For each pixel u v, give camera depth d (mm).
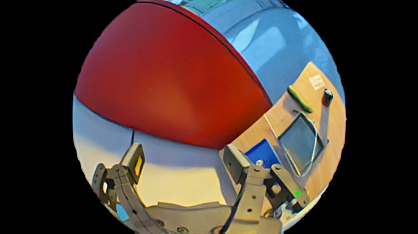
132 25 109
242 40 2062
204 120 458
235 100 432
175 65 259
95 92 169
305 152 256
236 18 2355
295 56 1042
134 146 76
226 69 318
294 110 339
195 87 333
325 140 181
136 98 279
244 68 356
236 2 1662
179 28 183
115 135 280
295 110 335
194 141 548
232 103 439
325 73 549
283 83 1189
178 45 220
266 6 1548
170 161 418
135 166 63
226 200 434
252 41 1821
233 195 494
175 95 329
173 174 379
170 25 167
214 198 406
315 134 231
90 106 178
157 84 279
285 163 311
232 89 386
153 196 241
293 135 323
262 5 1563
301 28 710
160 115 362
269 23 1536
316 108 257
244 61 315
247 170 71
